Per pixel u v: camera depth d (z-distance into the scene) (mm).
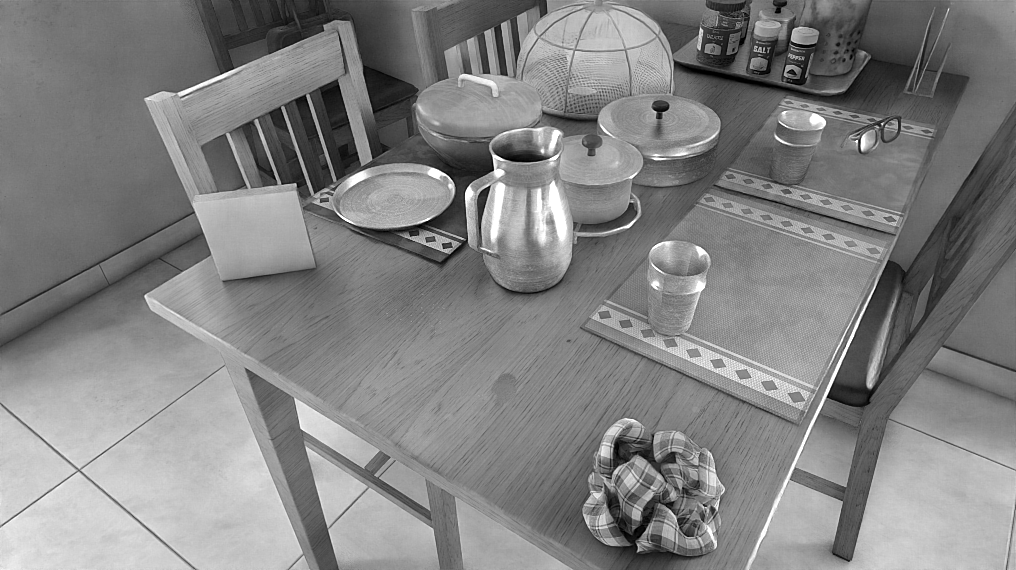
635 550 623
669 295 788
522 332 848
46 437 1702
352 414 752
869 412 1182
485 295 905
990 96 1423
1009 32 1349
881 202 1053
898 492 1534
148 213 2193
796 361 798
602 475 657
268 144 1200
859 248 964
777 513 1498
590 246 984
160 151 2153
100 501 1557
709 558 616
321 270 953
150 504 1548
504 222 843
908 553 1423
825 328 840
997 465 1584
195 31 2113
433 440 723
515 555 1434
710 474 653
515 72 1605
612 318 861
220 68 2151
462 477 687
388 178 1127
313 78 1239
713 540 600
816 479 1351
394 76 2389
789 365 793
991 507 1502
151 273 2205
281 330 860
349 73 1297
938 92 1355
